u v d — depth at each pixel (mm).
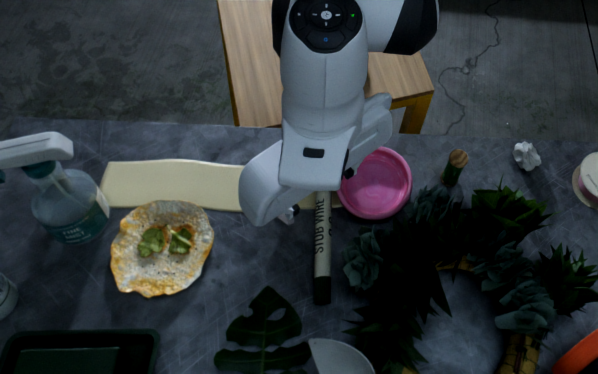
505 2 2568
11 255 859
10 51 1971
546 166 1128
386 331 826
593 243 1057
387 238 913
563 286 886
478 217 947
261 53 1260
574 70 2426
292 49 582
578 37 2537
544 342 942
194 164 991
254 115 1173
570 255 1035
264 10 1326
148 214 925
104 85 1970
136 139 996
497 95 2274
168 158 989
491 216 935
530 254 1021
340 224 984
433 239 915
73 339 801
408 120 1387
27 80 1925
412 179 1026
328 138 654
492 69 2342
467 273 980
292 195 717
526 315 871
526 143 1123
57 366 733
